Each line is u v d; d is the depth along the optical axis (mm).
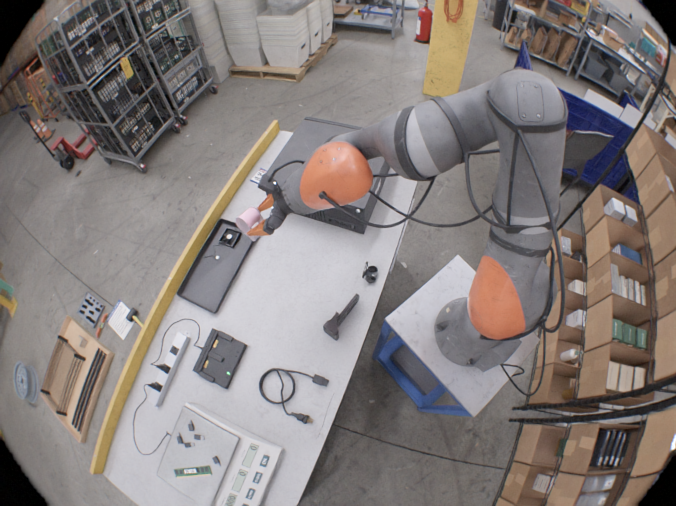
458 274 1062
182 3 2309
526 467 1124
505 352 780
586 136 1350
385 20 3704
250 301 1060
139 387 905
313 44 3232
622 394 708
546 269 593
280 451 786
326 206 639
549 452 1267
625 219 1228
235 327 1016
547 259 1839
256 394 907
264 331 1007
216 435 749
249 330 1010
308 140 1186
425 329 976
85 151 2899
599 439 859
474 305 615
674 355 498
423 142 475
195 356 967
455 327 849
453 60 2530
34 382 1589
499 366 898
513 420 1493
